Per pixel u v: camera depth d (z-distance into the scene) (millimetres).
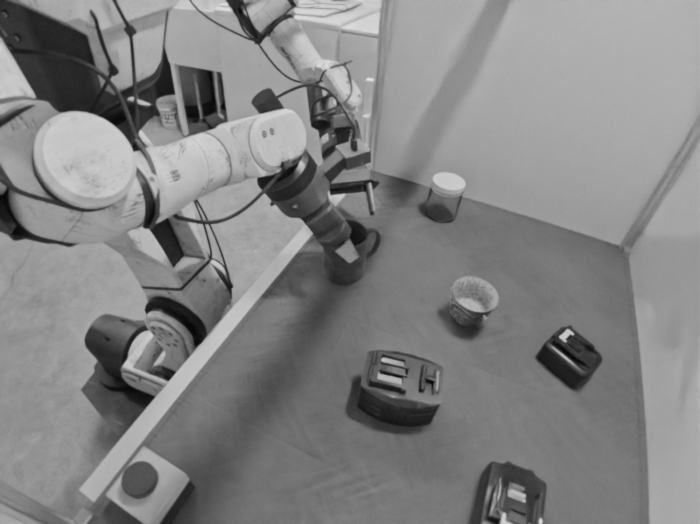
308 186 551
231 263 1799
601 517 458
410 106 896
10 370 1314
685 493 409
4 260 1721
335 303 707
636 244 823
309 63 799
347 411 559
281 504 462
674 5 570
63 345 1416
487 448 526
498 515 410
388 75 872
